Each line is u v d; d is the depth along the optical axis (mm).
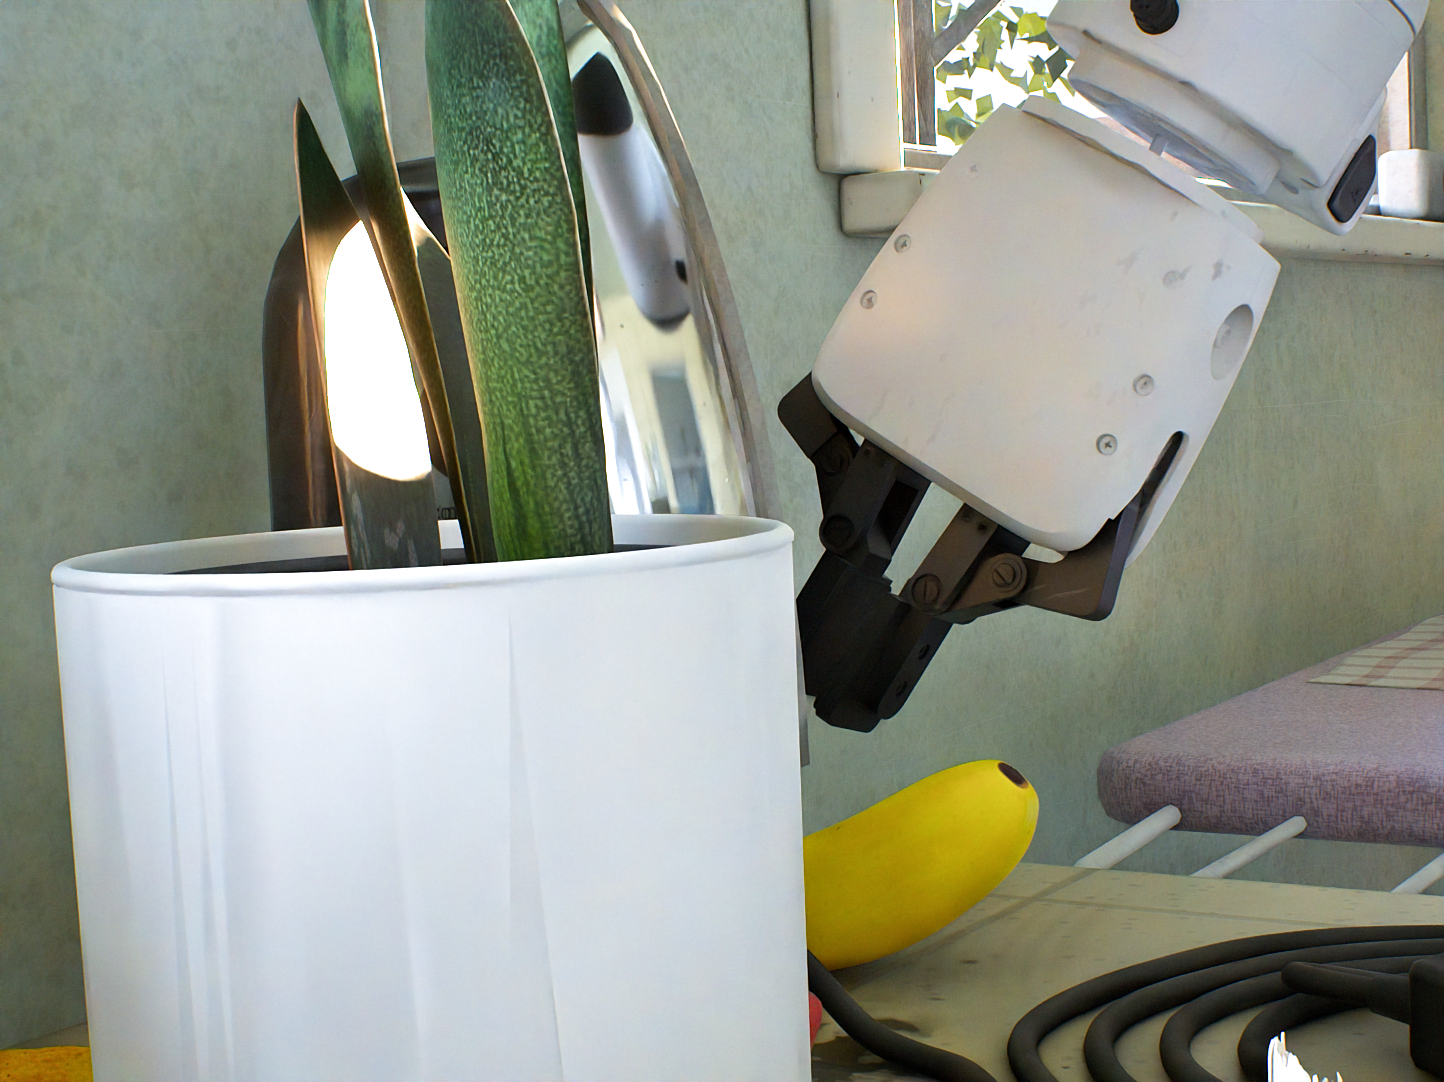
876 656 645
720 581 346
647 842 337
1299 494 1272
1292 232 1160
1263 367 1225
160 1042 342
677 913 341
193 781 332
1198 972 514
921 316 639
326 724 325
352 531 361
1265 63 593
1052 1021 491
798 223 835
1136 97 610
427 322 375
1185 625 1137
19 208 544
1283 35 592
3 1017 541
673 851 340
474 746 326
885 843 528
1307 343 1282
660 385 583
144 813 339
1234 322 631
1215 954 535
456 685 324
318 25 397
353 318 386
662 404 582
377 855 326
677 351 589
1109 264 614
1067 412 616
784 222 827
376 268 400
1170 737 925
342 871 327
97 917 354
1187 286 607
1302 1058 467
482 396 348
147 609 334
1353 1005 498
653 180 600
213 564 418
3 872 541
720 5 792
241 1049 333
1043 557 1004
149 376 578
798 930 373
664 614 338
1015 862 531
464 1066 329
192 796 333
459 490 375
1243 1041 463
